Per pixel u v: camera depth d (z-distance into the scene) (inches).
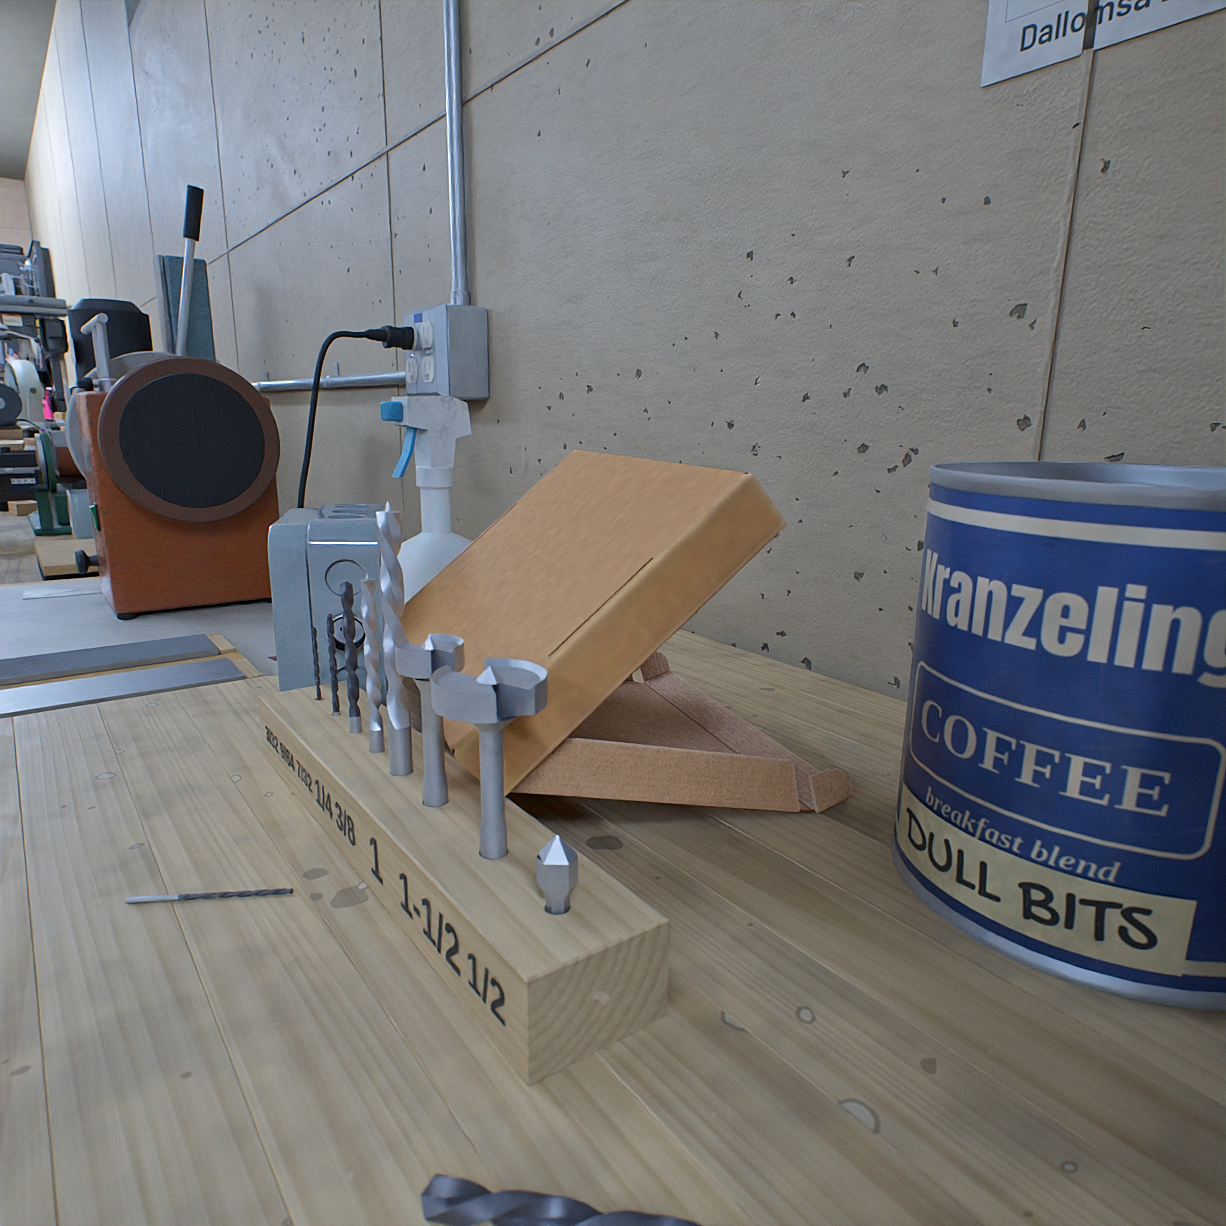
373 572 18.69
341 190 50.19
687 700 21.31
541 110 32.54
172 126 84.05
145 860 13.73
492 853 11.25
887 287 21.35
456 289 38.65
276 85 57.13
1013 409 19.15
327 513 19.99
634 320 29.66
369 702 14.52
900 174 20.65
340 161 49.72
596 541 15.26
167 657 34.85
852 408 22.70
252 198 65.17
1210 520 9.35
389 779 13.65
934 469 12.45
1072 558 10.20
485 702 10.16
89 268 153.60
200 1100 8.99
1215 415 16.03
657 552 13.16
